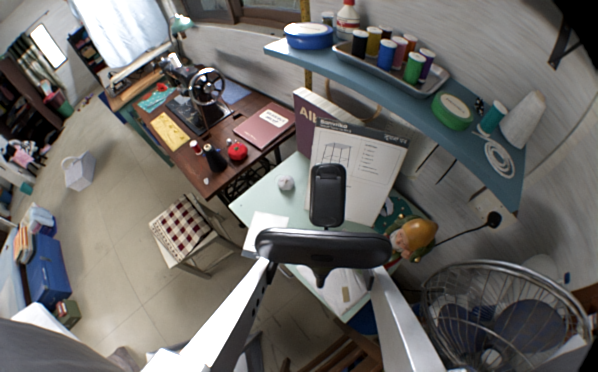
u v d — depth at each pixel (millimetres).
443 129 209
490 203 314
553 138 118
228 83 910
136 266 1396
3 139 1591
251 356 939
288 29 307
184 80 588
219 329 55
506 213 280
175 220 986
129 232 1528
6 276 1026
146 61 946
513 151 178
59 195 1933
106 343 1145
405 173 558
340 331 1056
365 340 475
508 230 314
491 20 101
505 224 293
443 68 235
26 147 1930
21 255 1067
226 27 650
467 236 468
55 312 1140
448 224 521
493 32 116
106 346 1133
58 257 1460
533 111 115
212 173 693
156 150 1496
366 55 284
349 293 520
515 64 120
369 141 422
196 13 799
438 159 422
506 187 162
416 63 198
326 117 469
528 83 118
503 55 130
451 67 239
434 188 493
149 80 1054
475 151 189
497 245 368
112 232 1555
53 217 1769
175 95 948
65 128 2735
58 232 1684
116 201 1687
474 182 358
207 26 704
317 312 1127
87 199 1780
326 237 79
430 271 763
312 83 593
